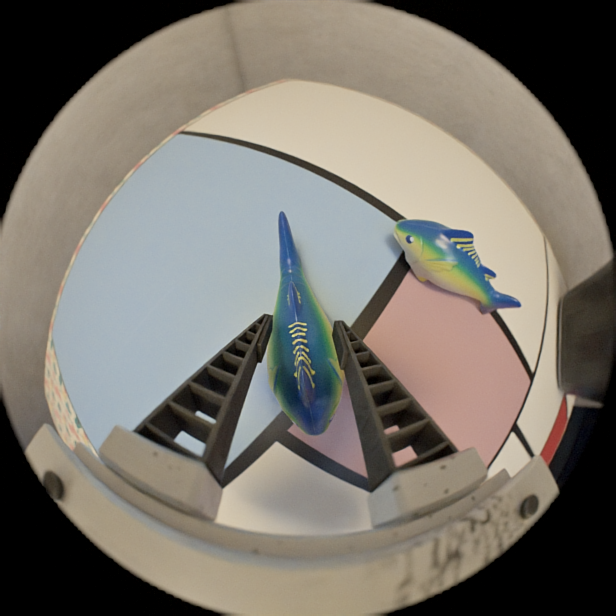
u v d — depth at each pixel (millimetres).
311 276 168
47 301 355
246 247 175
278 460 141
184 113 483
